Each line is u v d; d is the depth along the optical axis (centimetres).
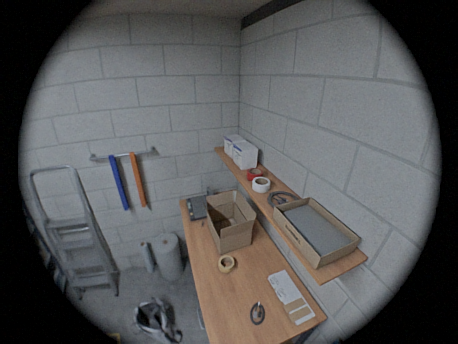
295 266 115.1
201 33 132.5
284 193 103.2
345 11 58.2
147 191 170.1
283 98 104.5
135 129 145.0
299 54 86.3
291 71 94.3
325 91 75.8
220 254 125.6
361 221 67.4
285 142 108.8
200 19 128.1
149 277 193.8
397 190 53.1
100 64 118.5
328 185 82.2
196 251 128.7
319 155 85.0
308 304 94.2
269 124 122.7
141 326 127.7
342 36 62.6
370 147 60.9
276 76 107.5
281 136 111.8
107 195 158.2
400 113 49.2
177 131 157.4
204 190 191.1
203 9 114.4
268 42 108.8
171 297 175.0
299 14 80.3
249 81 140.8
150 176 165.2
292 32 87.7
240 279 109.9
